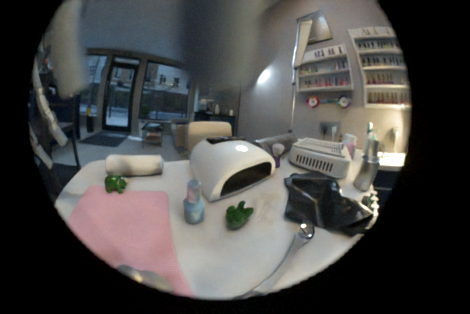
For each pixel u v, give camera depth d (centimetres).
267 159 22.6
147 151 168.4
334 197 7.6
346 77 43.4
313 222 7.2
